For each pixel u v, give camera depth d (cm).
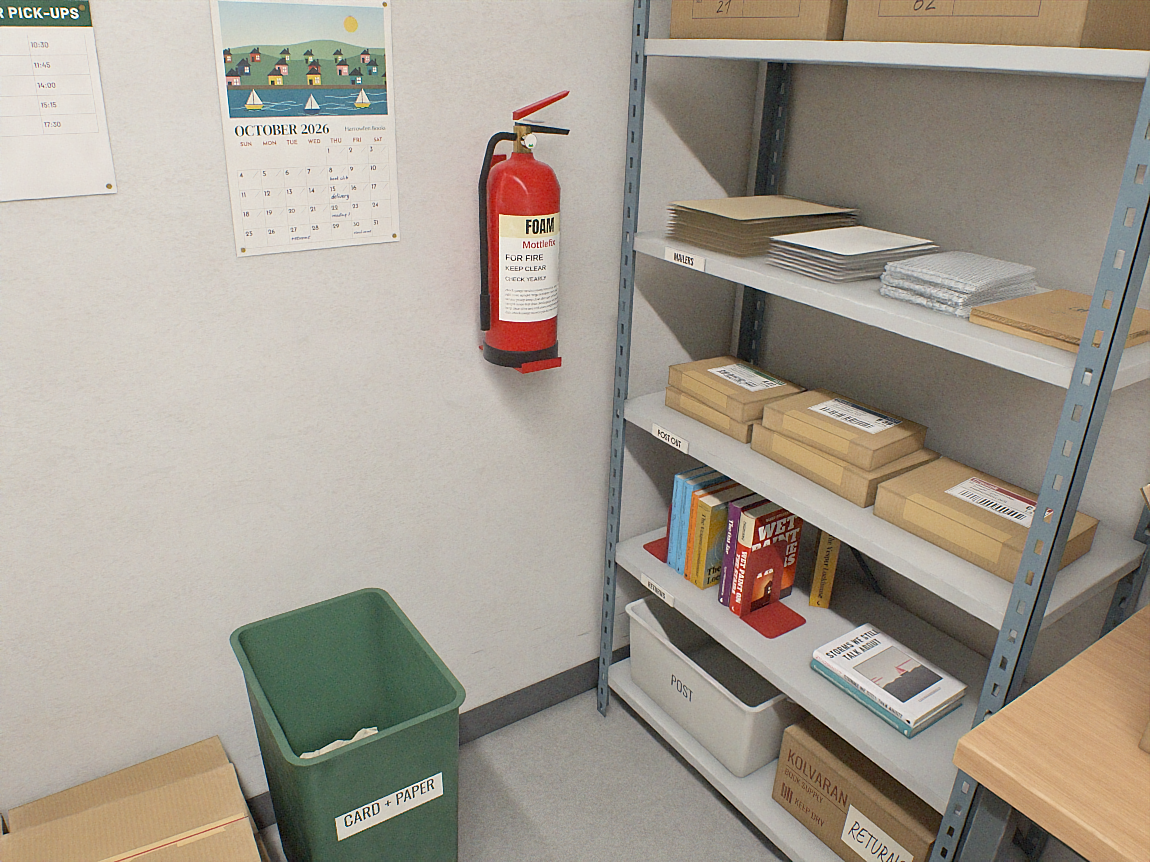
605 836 191.0
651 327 203.0
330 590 178.0
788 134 190.8
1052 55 100.4
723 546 190.7
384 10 142.9
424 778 150.2
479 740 217.3
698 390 182.3
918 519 140.4
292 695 174.6
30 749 152.6
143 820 128.5
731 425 175.9
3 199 121.5
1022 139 147.2
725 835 192.0
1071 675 109.0
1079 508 152.0
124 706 160.5
